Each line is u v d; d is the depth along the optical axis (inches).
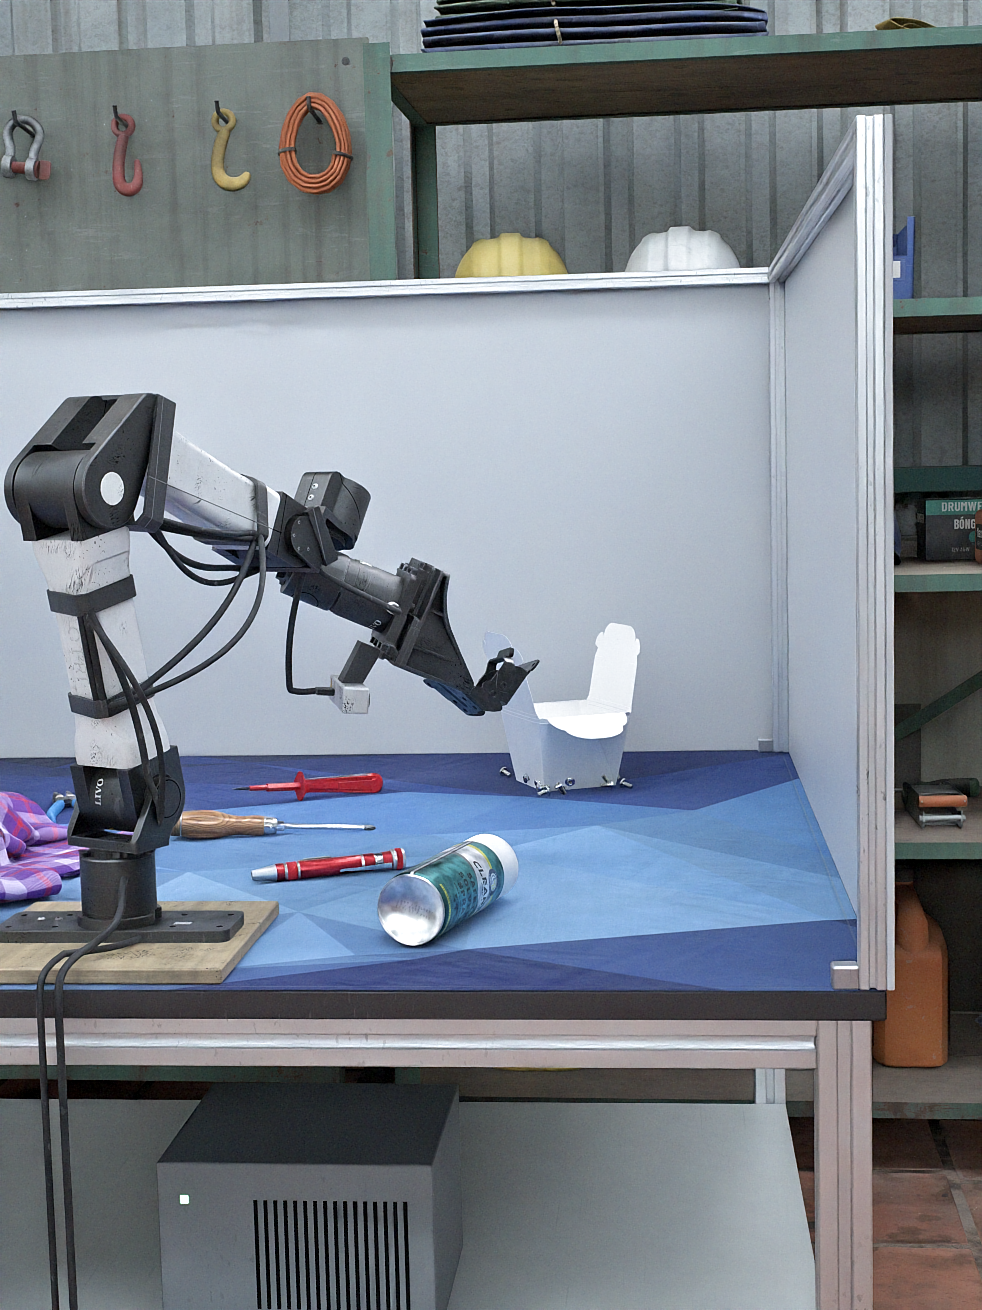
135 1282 80.53
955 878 132.09
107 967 58.41
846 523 65.88
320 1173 73.59
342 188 130.89
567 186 133.00
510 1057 57.34
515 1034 57.27
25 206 133.52
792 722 96.24
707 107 124.41
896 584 109.70
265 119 130.98
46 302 100.71
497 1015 56.84
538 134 133.45
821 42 106.93
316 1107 80.00
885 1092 114.89
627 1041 57.33
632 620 100.44
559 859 74.79
